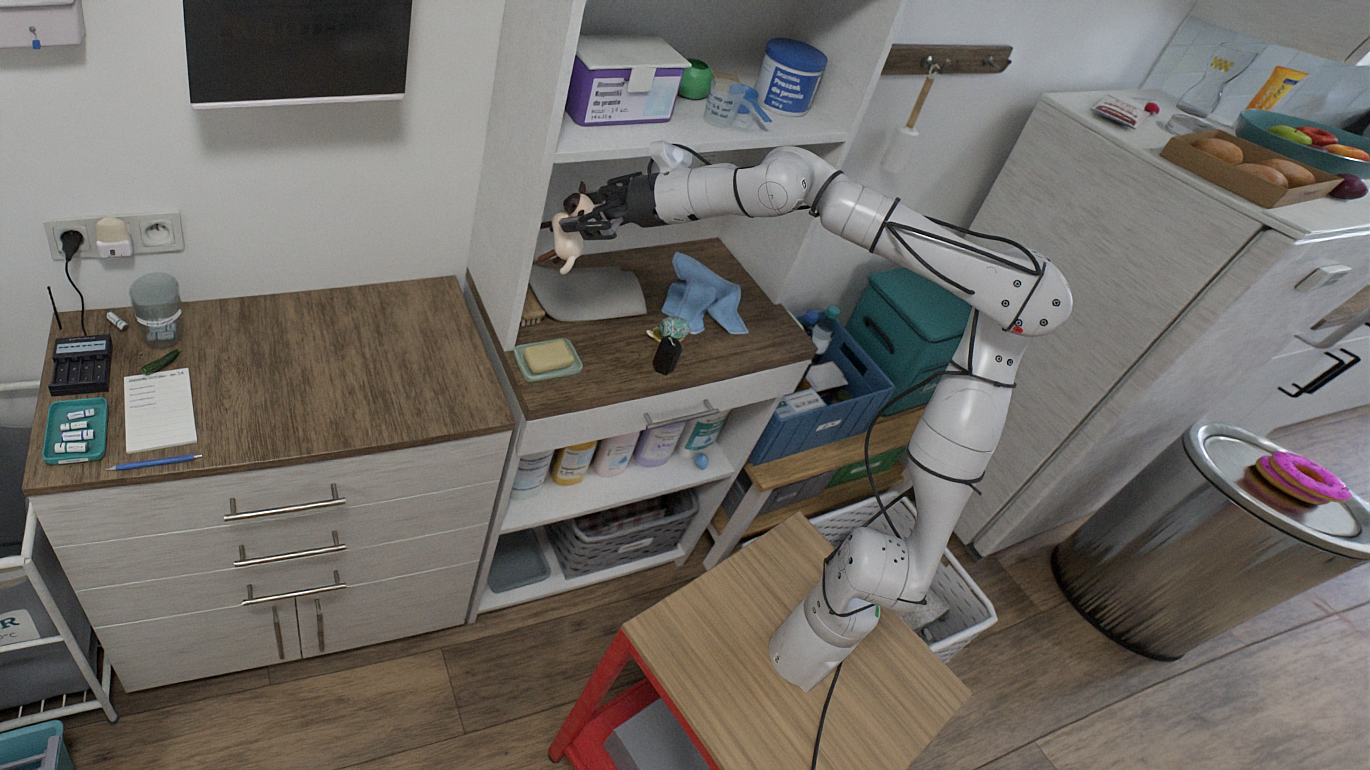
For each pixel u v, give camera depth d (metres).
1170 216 1.411
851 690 0.999
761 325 1.405
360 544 1.272
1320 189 1.325
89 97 1.054
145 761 1.326
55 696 1.396
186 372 1.168
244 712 1.427
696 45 1.324
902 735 0.953
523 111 1.131
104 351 1.152
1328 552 1.417
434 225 1.384
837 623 0.902
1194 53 1.884
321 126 1.201
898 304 1.699
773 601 1.115
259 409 1.137
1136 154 1.468
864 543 0.874
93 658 1.368
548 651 1.621
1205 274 1.358
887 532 1.846
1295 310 1.471
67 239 1.152
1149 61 1.846
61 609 1.203
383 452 1.132
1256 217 1.281
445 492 1.248
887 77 1.537
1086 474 1.713
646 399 1.269
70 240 1.151
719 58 1.357
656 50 1.161
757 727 0.948
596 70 1.092
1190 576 1.576
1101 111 1.575
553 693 1.538
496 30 1.200
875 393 1.616
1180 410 1.661
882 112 1.594
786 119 1.256
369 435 1.125
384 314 1.353
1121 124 1.571
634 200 1.027
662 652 1.033
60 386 1.084
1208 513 1.526
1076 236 1.604
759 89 1.283
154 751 1.342
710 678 1.003
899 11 1.124
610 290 1.415
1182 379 1.511
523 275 1.190
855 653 1.047
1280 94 1.568
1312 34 1.570
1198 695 1.663
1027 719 1.564
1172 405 1.610
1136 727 1.583
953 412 0.810
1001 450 1.803
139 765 1.320
